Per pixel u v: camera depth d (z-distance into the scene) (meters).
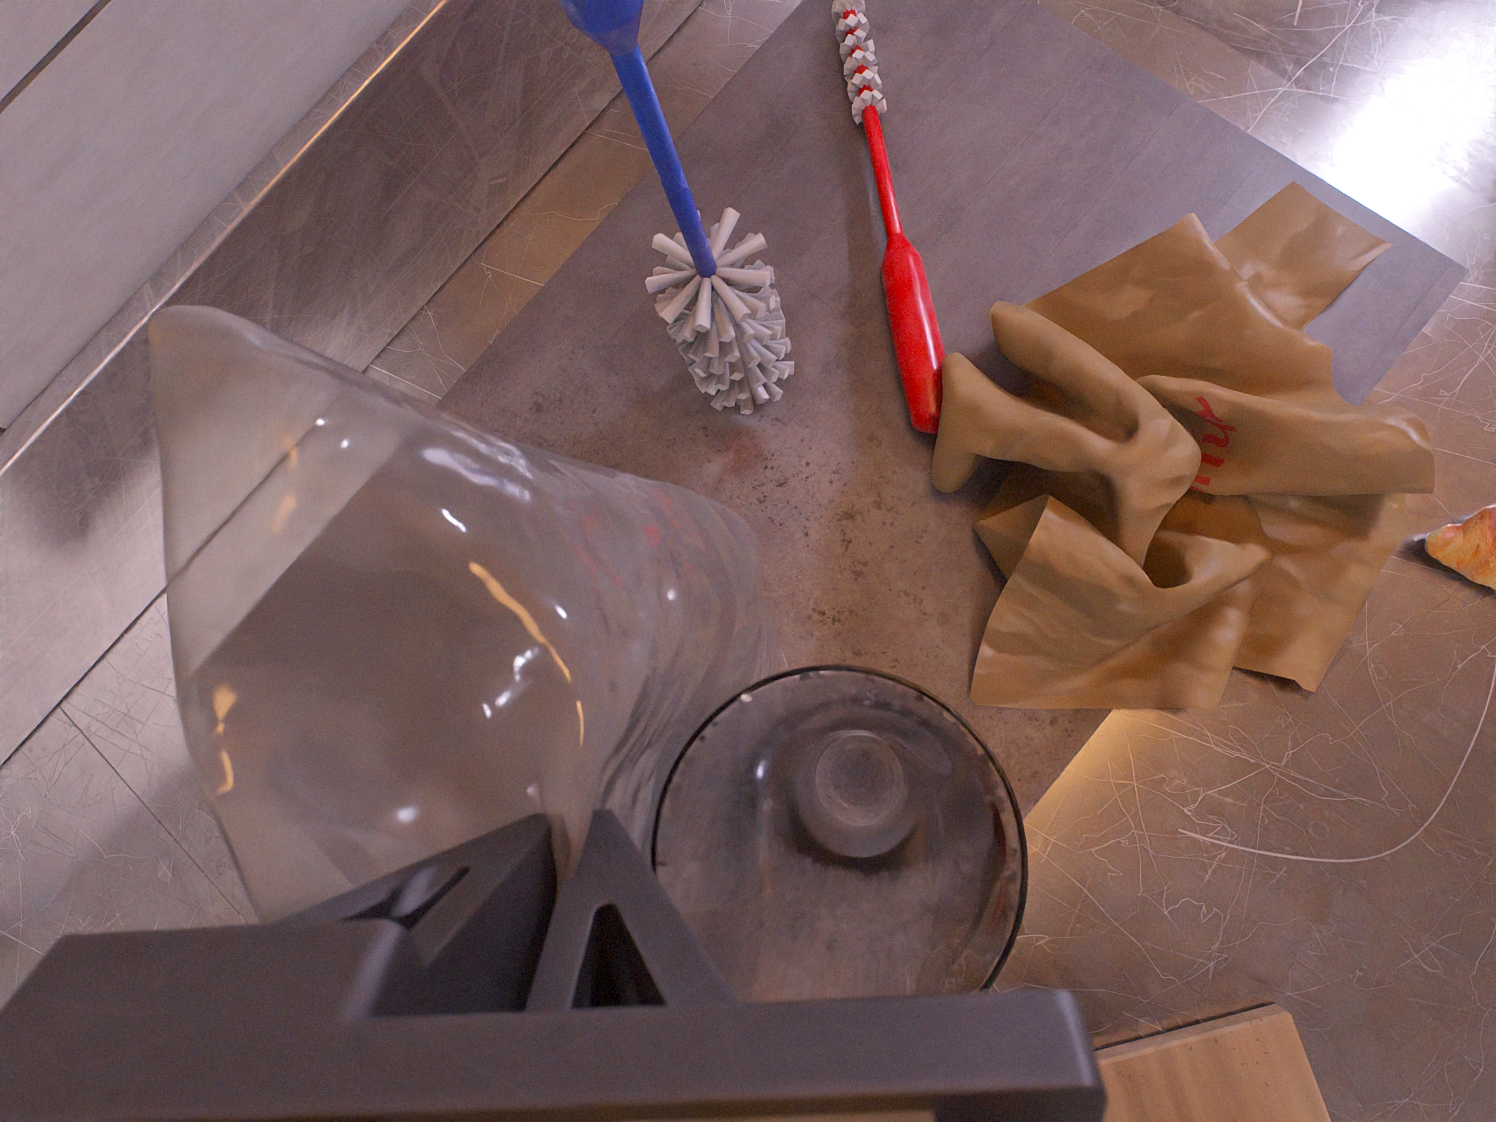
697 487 0.452
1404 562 0.406
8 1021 0.069
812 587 0.435
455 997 0.084
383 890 0.096
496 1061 0.063
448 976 0.083
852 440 0.447
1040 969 0.392
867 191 0.472
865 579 0.433
